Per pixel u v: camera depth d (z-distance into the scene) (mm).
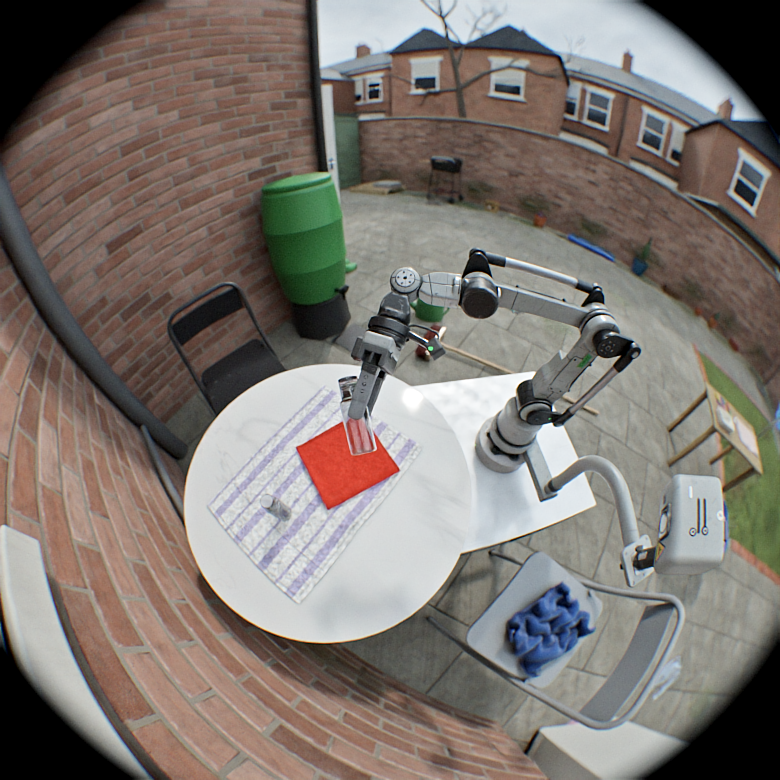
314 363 1773
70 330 529
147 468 817
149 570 365
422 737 314
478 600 923
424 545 485
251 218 1343
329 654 653
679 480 144
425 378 1684
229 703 186
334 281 1611
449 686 665
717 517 95
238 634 430
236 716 163
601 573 898
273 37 497
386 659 768
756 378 1727
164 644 211
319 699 350
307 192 1117
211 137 798
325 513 521
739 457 1059
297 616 388
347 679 528
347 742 220
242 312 1677
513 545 1067
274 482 560
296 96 950
